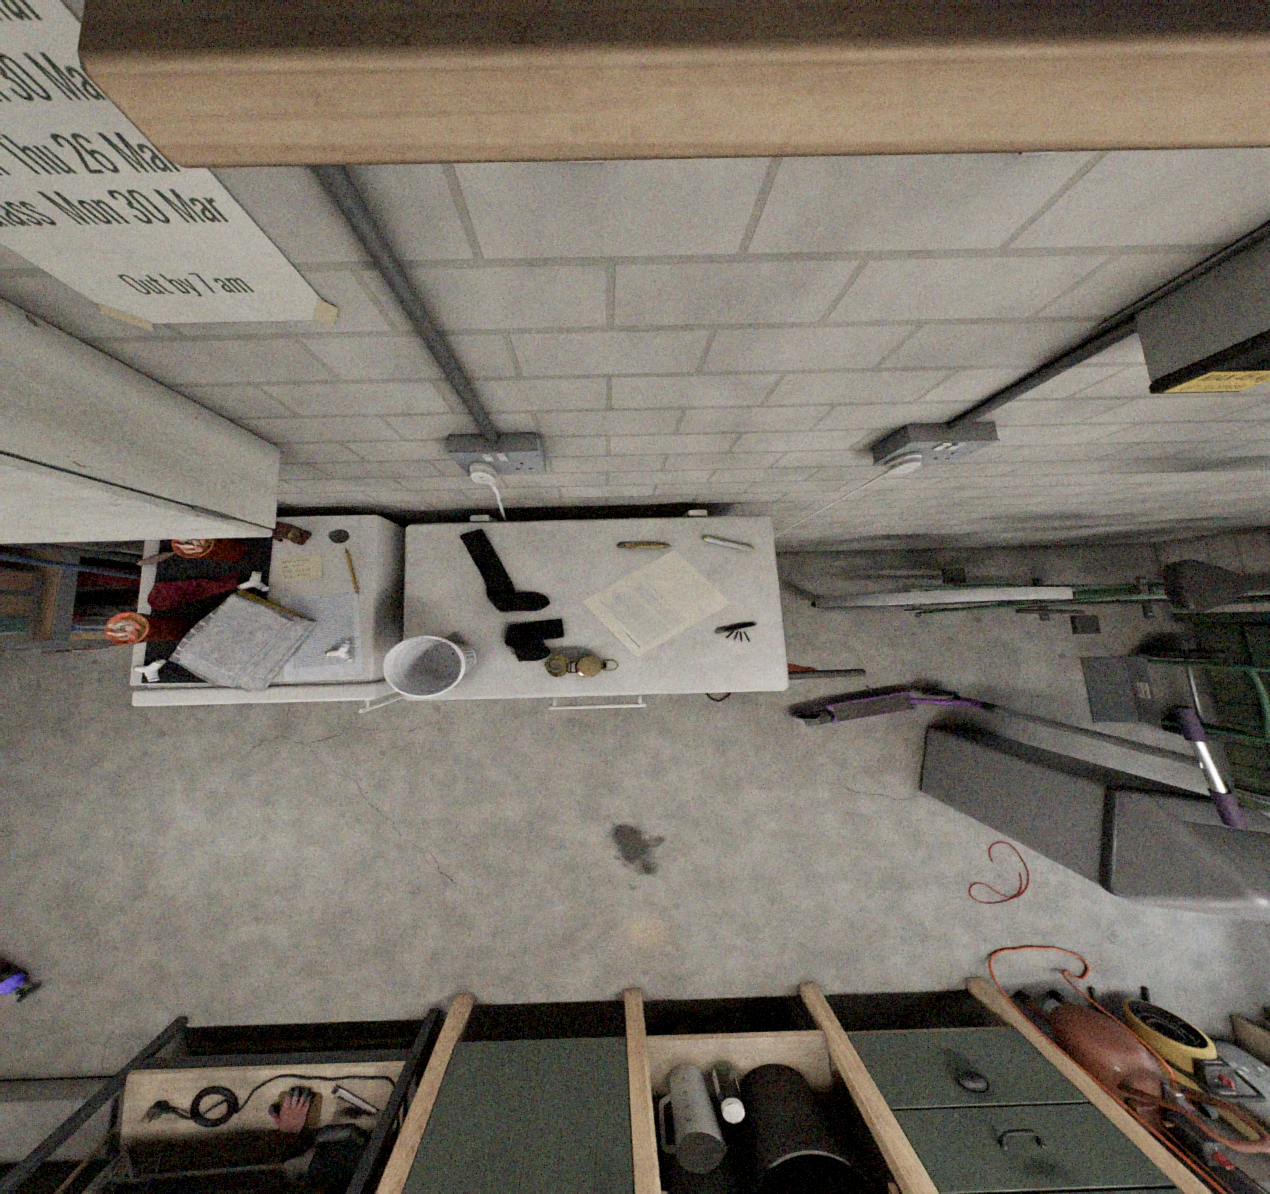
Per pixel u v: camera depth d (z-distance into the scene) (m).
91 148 0.237
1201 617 1.631
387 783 1.617
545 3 0.087
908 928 1.553
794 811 1.608
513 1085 1.212
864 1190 1.089
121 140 0.234
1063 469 0.821
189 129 0.097
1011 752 1.322
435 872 1.574
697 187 0.269
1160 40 0.088
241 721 1.646
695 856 1.585
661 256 0.319
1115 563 1.745
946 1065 1.235
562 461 0.714
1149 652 1.641
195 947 1.537
